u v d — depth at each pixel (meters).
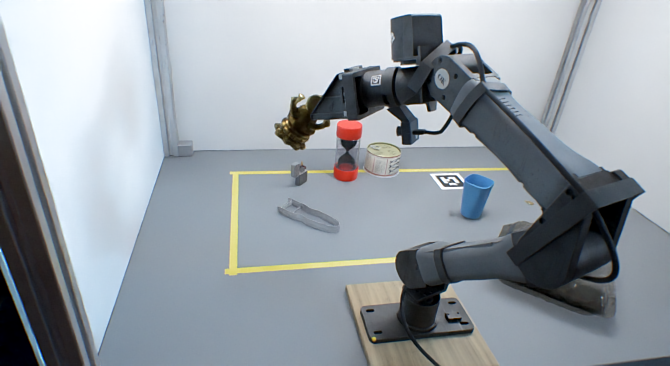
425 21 0.587
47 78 0.515
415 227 1.024
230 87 1.225
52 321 0.470
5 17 0.426
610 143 1.250
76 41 0.609
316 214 1.033
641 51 1.145
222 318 0.738
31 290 0.435
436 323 0.724
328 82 1.272
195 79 1.196
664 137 1.089
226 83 1.217
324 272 0.861
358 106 0.673
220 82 1.213
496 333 0.754
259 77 1.226
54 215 0.433
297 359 0.677
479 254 0.550
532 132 0.468
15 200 0.385
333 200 1.105
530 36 1.320
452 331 0.720
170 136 1.231
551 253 0.439
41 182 0.408
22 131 0.380
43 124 0.501
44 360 0.484
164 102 1.180
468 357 0.687
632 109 1.176
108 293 0.717
